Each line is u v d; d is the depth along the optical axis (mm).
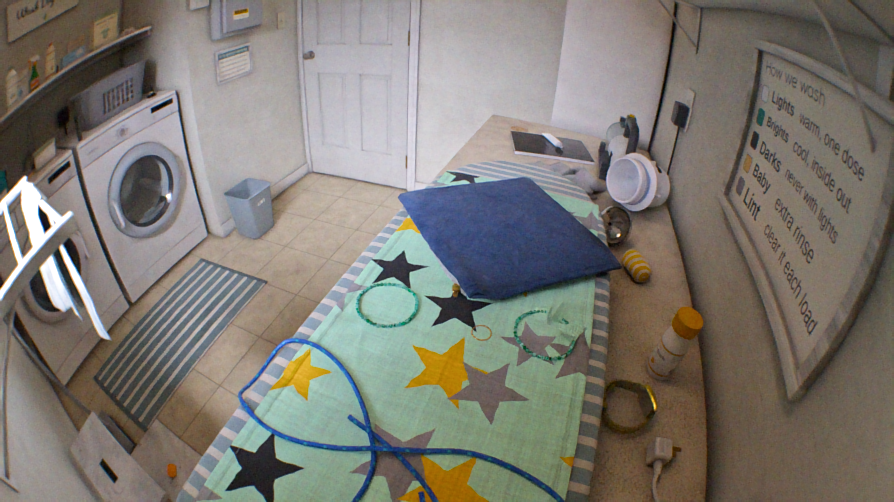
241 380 1426
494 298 398
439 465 268
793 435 211
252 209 2044
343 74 2317
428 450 273
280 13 1949
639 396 439
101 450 605
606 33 1013
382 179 2705
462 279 394
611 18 974
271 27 1943
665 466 362
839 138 179
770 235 355
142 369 1367
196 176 1945
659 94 1063
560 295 423
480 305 405
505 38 1861
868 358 119
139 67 1343
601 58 1073
